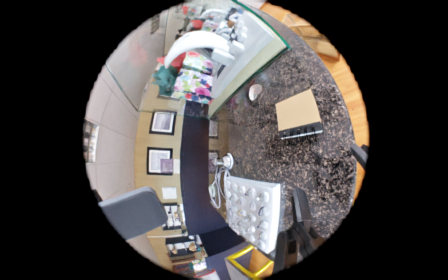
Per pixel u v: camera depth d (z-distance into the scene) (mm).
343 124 67
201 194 1212
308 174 111
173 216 1946
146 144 2064
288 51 131
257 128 228
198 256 1871
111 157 888
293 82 137
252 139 242
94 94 373
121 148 1230
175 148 2489
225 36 308
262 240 127
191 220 1041
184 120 1271
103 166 658
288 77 146
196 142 1316
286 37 122
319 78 90
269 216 134
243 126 280
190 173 1197
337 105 72
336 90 69
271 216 131
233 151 319
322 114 96
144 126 2085
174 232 1856
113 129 940
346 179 55
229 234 1079
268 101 198
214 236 1025
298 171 128
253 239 146
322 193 82
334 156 78
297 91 133
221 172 388
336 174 70
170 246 1576
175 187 2223
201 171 1281
